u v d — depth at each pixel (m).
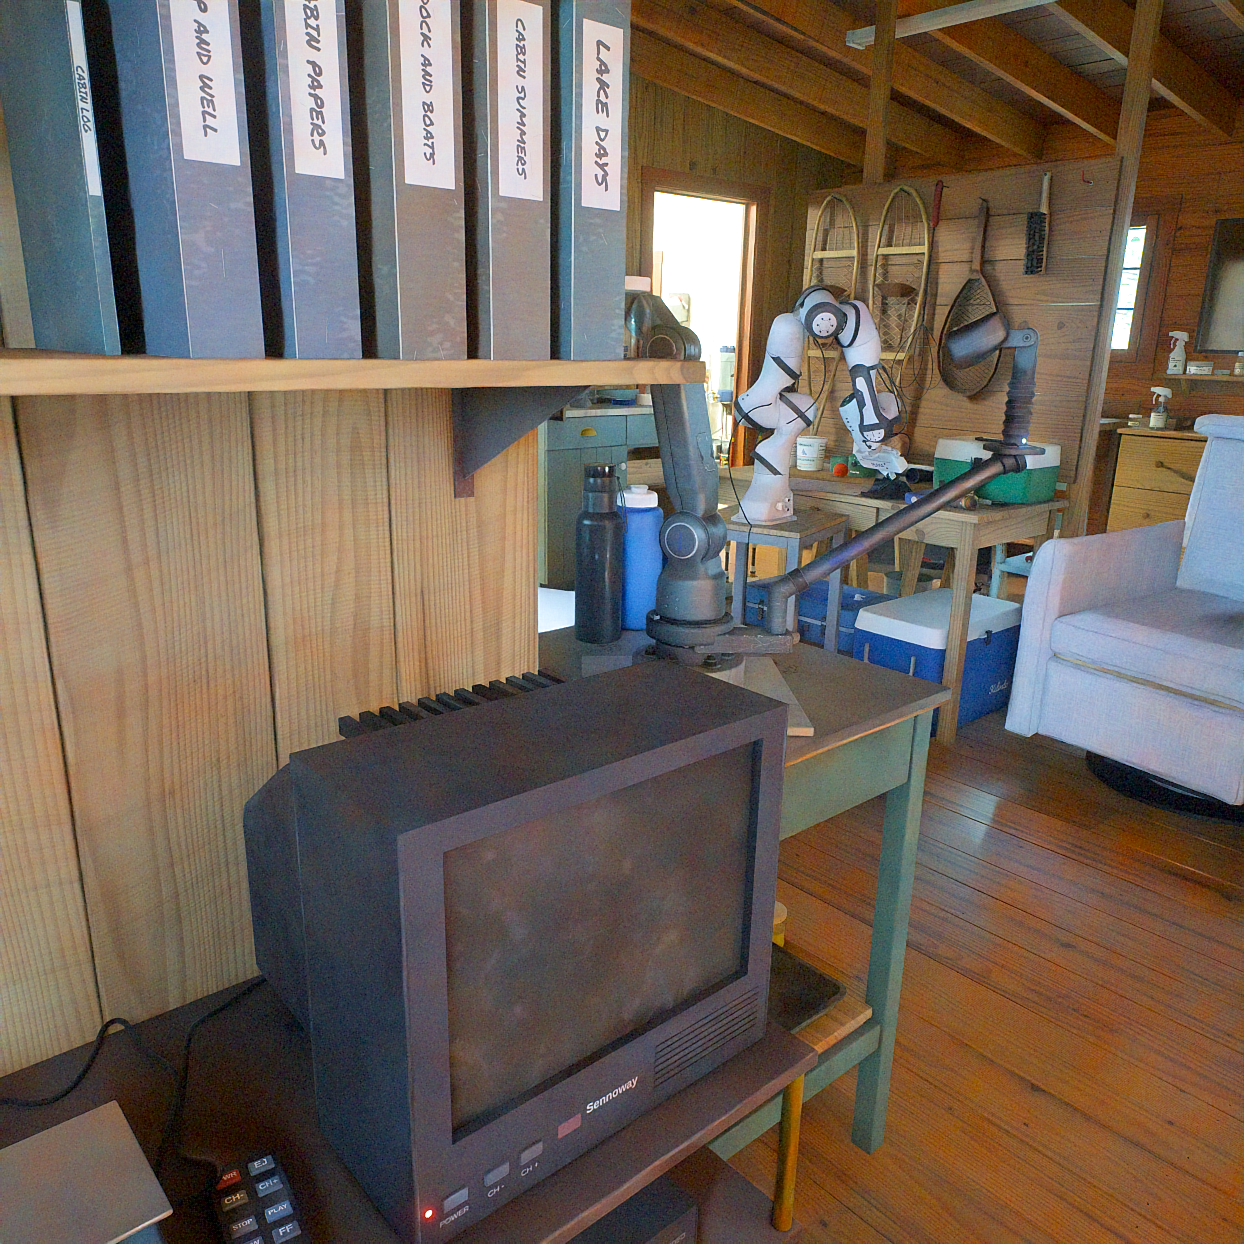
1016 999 1.971
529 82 0.697
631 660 1.432
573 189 0.742
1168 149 4.902
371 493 0.993
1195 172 4.832
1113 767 3.038
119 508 0.843
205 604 0.909
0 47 0.699
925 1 3.749
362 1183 0.742
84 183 0.606
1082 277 3.183
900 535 3.207
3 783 0.832
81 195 0.615
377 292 0.690
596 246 0.765
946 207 3.486
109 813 0.895
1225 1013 1.944
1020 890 2.365
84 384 0.553
